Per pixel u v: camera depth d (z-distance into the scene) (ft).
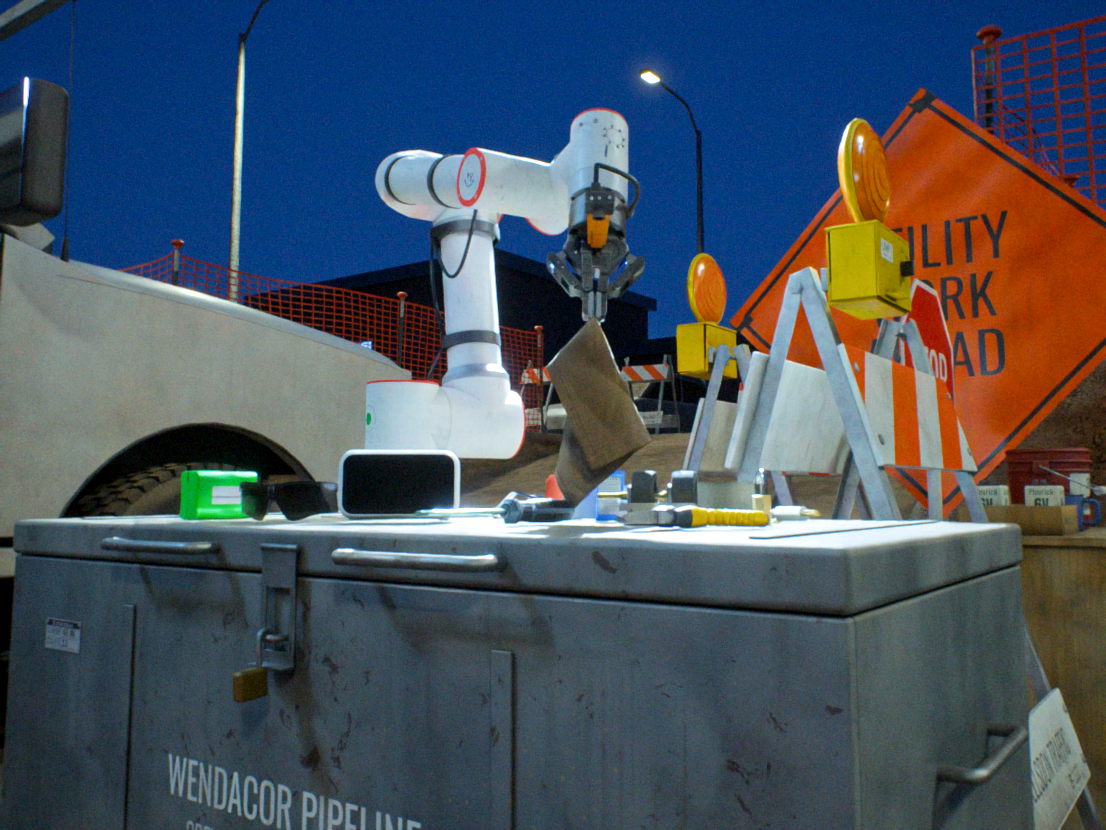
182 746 3.609
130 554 3.905
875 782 2.251
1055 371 8.489
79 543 4.147
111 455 8.522
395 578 3.018
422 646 2.937
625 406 3.703
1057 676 6.168
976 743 3.039
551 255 3.925
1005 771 3.339
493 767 2.720
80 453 8.296
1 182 7.219
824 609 2.204
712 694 2.359
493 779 2.717
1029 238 8.713
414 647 2.956
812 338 9.866
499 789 2.701
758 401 5.301
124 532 3.946
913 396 5.687
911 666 2.537
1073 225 8.530
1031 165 8.755
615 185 4.031
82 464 8.305
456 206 4.622
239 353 9.678
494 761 2.720
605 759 2.522
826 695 2.193
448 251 5.448
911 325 6.674
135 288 8.849
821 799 2.180
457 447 5.104
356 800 3.047
